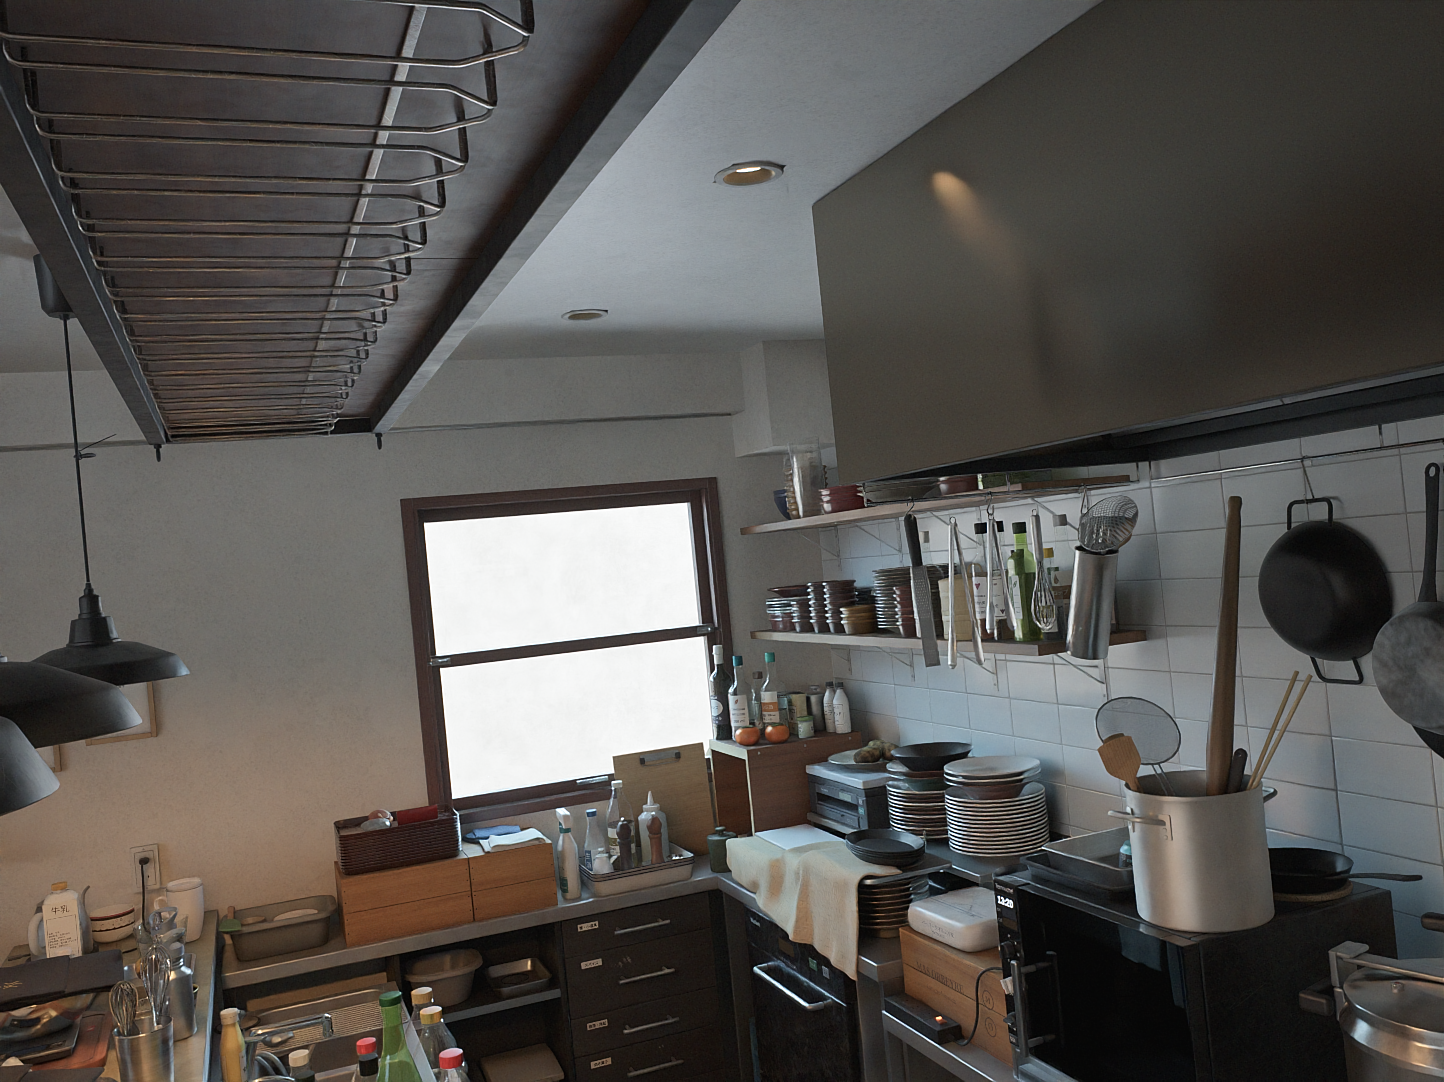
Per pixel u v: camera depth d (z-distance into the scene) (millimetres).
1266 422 2279
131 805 3295
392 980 3333
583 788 3779
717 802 3886
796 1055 3133
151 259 1037
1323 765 2242
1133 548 2667
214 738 3379
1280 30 1289
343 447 3545
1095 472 2764
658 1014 3522
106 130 857
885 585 3232
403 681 3574
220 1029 2950
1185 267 1443
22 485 3237
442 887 3314
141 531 3337
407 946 3252
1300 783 2296
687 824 3843
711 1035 3579
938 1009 2569
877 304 2121
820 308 3320
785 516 3957
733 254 2641
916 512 3129
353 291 1376
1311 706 2256
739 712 3768
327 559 3513
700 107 1770
